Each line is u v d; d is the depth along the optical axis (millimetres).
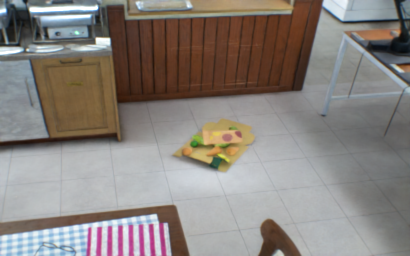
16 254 1789
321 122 3885
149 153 3464
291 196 3121
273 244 1891
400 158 3507
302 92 4295
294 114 3976
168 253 1811
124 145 3536
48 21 2977
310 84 4427
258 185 3203
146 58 3787
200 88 4104
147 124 3782
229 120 3771
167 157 3430
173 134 3676
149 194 3095
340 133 3759
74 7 2902
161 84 3990
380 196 3148
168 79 3967
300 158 3469
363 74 4633
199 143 3542
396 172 3367
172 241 1867
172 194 3102
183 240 1873
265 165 3388
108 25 3538
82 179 3199
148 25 3589
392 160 3483
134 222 1946
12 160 3347
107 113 3367
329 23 5744
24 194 3059
